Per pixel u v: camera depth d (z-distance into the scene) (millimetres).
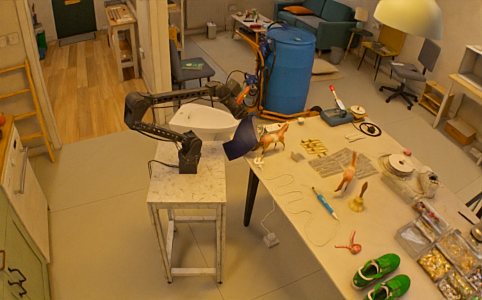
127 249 2106
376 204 1496
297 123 2013
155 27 2602
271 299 1877
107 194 2491
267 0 5683
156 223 1528
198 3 5117
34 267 1548
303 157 1752
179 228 2279
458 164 2995
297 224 1392
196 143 1493
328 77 4354
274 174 1638
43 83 2480
